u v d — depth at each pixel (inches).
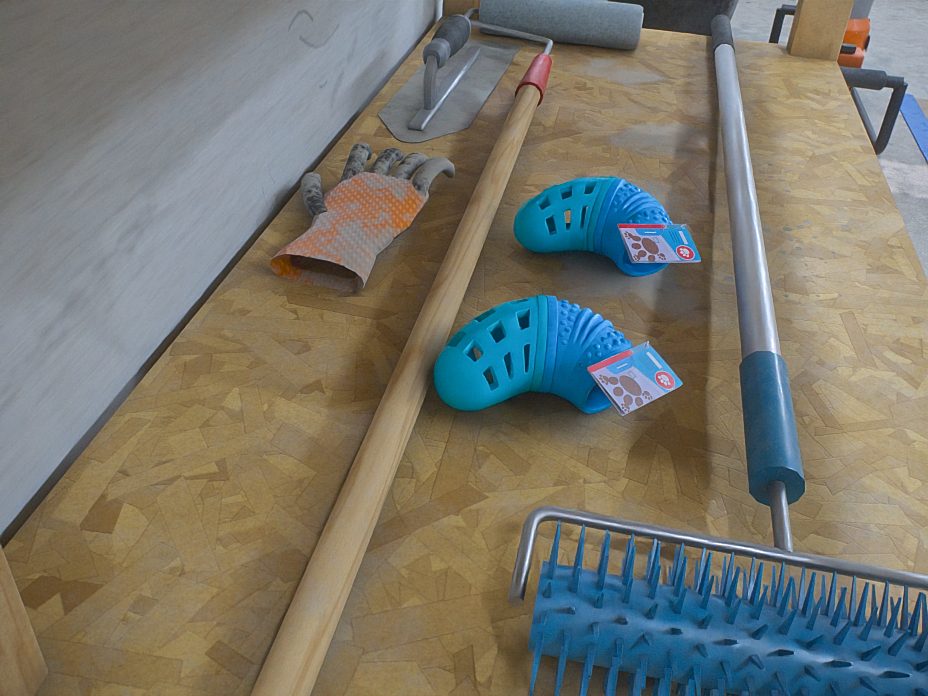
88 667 17.57
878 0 106.02
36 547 19.93
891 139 70.37
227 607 18.90
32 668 16.84
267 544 20.34
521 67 47.69
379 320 27.82
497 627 18.83
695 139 40.85
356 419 23.99
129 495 21.35
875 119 73.76
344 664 17.93
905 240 33.89
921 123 73.21
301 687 16.49
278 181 34.22
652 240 28.64
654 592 16.36
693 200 35.74
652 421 24.53
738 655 15.90
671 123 42.29
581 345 23.48
